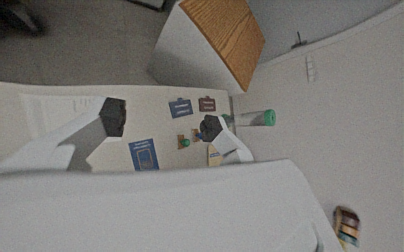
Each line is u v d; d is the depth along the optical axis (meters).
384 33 0.645
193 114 0.513
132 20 0.901
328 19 0.828
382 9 0.657
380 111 0.706
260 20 1.282
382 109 0.698
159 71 0.938
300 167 1.257
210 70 0.709
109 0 0.767
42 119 0.213
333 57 0.849
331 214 1.040
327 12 0.822
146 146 0.386
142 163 0.377
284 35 1.134
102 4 0.740
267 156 1.578
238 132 1.897
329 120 0.974
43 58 0.571
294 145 1.276
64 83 0.641
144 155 0.382
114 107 0.052
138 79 0.984
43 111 0.213
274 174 0.062
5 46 0.508
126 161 0.345
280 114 1.342
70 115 0.249
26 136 0.199
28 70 0.540
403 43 0.613
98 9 0.727
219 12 0.569
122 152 0.338
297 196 0.059
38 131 0.209
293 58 1.103
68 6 0.629
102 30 0.761
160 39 0.636
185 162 0.489
